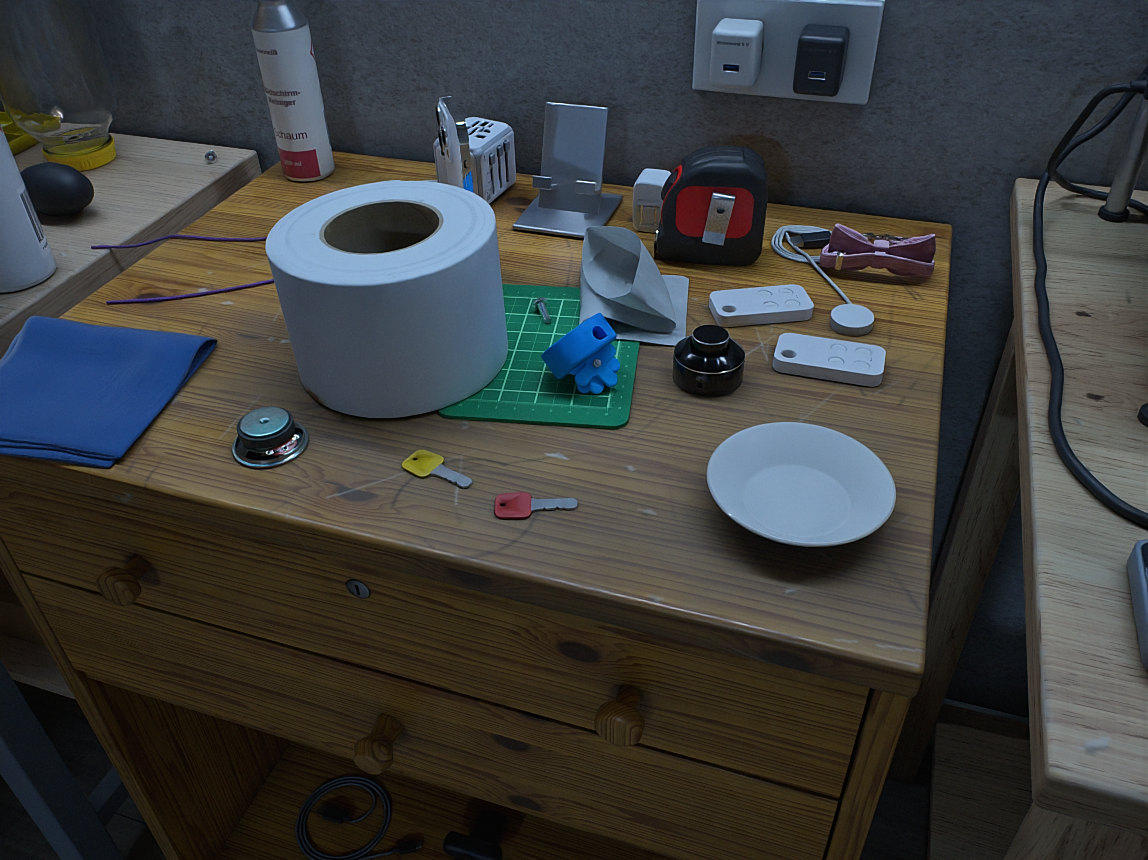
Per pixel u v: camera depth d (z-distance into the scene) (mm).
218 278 816
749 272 802
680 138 909
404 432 643
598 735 631
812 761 573
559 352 646
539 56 905
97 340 717
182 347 703
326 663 689
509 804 743
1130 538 481
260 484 605
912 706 1156
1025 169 825
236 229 888
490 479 603
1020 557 1073
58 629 797
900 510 572
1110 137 789
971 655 1187
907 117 831
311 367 649
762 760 589
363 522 575
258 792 1176
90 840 1057
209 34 1008
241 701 768
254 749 1150
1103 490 499
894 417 643
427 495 593
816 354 685
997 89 795
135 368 695
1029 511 507
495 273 651
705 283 789
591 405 657
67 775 1003
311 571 625
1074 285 676
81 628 782
